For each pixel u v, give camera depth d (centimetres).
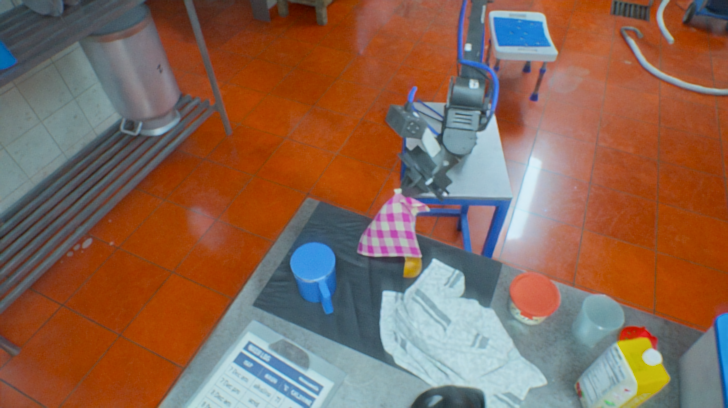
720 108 272.6
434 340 79.4
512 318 90.5
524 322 89.1
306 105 278.7
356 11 360.3
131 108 212.4
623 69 301.7
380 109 275.0
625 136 256.3
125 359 173.6
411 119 73.7
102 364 172.3
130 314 186.3
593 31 335.8
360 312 91.8
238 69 306.9
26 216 216.0
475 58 86.0
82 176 212.9
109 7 177.8
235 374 83.2
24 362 173.1
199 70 307.0
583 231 211.7
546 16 351.9
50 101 209.8
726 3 319.9
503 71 301.0
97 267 201.9
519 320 89.5
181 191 232.2
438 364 80.9
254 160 246.8
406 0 372.3
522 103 277.6
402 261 99.9
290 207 224.0
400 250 91.7
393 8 362.9
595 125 262.9
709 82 290.8
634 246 205.6
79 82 220.3
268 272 98.5
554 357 85.0
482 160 141.0
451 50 319.3
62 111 216.8
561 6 363.1
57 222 193.8
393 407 79.5
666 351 85.4
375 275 97.6
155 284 195.7
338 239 104.1
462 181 135.1
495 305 92.5
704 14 326.6
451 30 338.2
